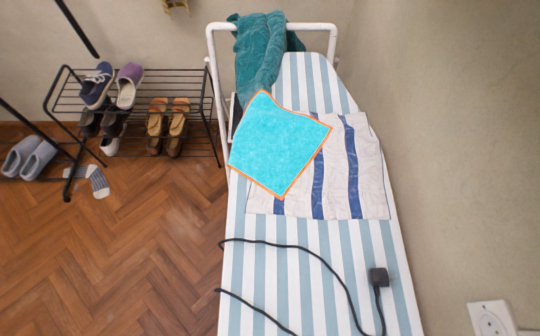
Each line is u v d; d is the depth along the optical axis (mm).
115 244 1456
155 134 1397
